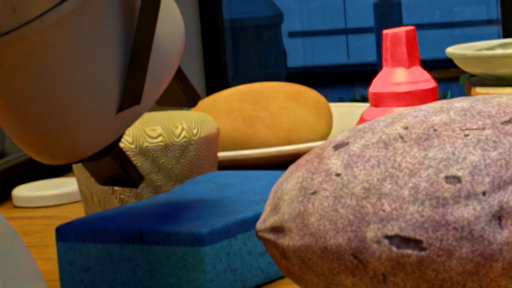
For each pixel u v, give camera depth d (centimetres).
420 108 33.6
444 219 31.0
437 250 31.0
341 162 31.8
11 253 16.8
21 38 31.9
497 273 31.7
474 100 33.9
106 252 38.3
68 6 32.1
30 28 31.8
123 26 35.1
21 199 56.5
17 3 31.3
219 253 37.5
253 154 57.0
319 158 32.2
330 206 31.2
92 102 34.6
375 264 31.0
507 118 32.9
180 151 48.8
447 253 31.1
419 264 31.1
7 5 31.2
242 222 38.5
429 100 50.1
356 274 31.2
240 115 62.5
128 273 38.1
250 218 38.9
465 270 31.3
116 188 48.2
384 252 30.9
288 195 31.9
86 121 34.7
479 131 32.3
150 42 35.5
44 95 33.7
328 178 31.5
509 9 251.4
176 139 48.6
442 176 31.2
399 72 50.0
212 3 259.0
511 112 33.1
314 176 31.8
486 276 31.6
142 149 47.9
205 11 259.4
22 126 34.2
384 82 49.9
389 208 30.9
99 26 34.3
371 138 32.2
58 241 39.1
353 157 31.8
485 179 31.4
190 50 252.9
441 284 31.4
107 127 35.3
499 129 32.4
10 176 60.9
